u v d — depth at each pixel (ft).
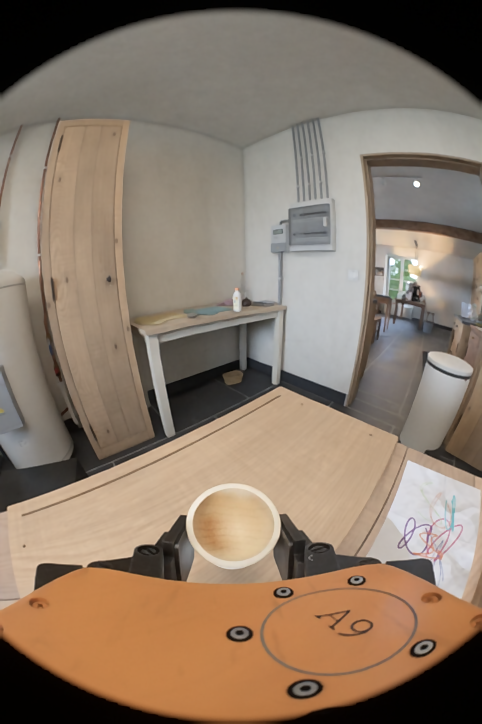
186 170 4.649
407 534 0.536
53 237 2.343
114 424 4.109
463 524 0.437
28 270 3.117
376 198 8.158
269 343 7.537
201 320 4.521
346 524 0.612
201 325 4.707
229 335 7.749
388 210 9.362
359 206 3.849
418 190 5.540
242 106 2.943
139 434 4.590
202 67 1.322
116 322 3.623
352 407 5.808
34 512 0.548
